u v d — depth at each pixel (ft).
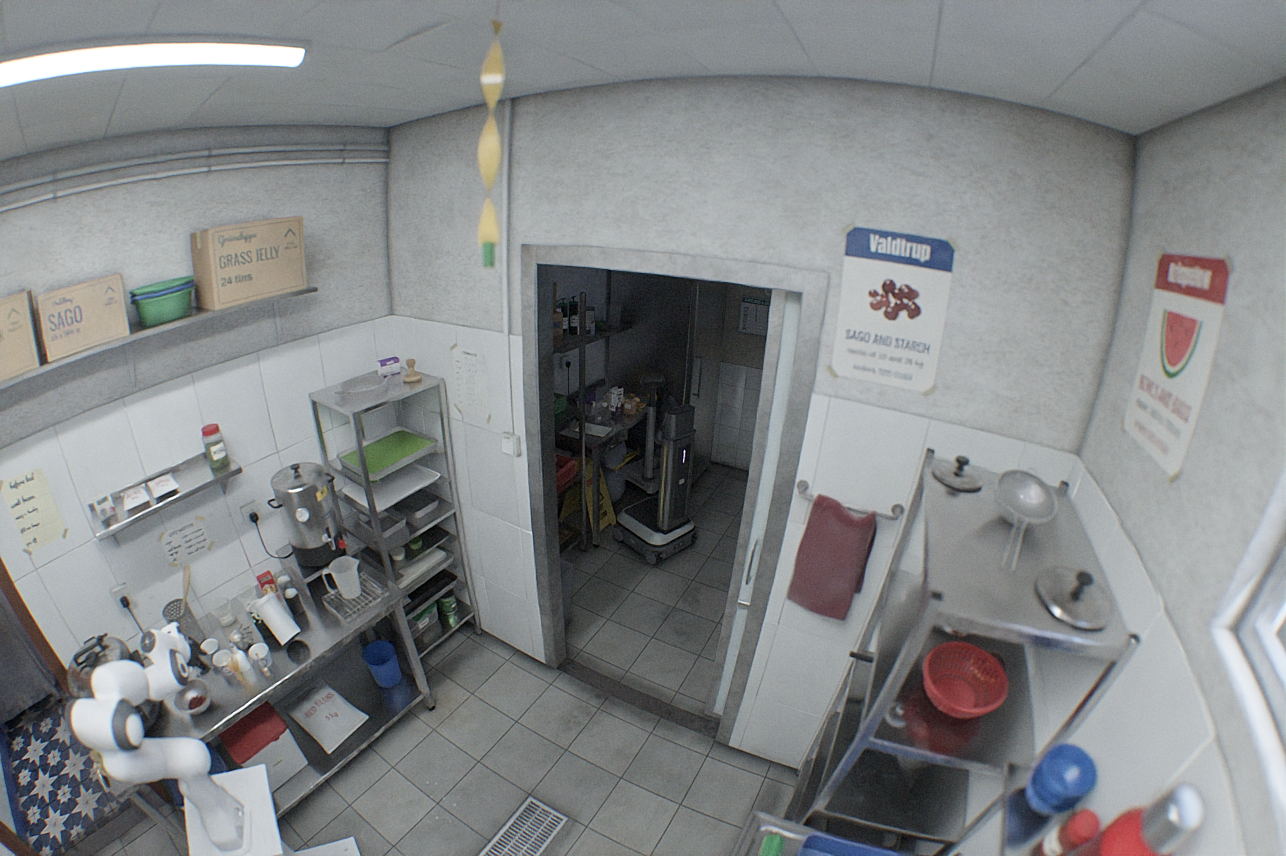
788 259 4.450
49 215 2.431
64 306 2.514
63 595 2.976
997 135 3.183
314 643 5.050
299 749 5.002
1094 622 2.086
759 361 14.416
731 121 4.242
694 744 6.959
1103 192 2.848
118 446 3.753
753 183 4.360
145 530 4.139
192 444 4.712
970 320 3.821
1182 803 0.726
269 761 4.485
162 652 2.771
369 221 6.541
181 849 3.264
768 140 4.154
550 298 6.174
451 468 7.534
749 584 6.270
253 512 5.567
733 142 4.307
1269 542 1.044
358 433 5.841
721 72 4.017
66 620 2.967
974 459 4.120
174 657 2.860
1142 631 1.845
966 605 2.439
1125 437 2.724
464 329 6.645
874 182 3.852
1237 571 1.170
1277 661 0.793
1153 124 2.107
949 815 3.092
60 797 2.559
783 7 2.397
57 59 0.956
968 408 4.048
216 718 3.620
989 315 3.722
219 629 4.799
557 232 5.509
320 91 3.793
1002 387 3.835
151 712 3.166
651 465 10.702
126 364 3.752
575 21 2.863
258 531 5.635
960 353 3.950
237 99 3.290
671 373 12.859
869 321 4.270
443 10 2.459
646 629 9.394
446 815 5.374
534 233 5.657
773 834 3.372
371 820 4.997
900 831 3.070
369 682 6.824
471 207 5.980
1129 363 2.797
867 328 4.298
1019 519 3.017
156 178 3.513
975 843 2.606
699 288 11.838
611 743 6.930
